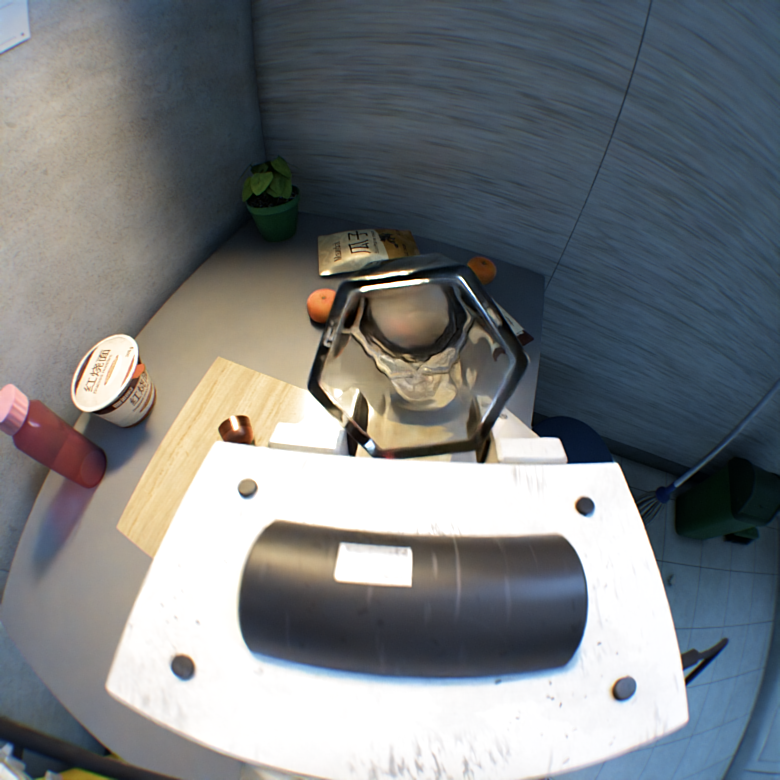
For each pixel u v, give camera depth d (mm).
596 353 897
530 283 688
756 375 632
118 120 314
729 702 469
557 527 78
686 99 288
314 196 814
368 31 416
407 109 553
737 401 741
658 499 943
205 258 702
